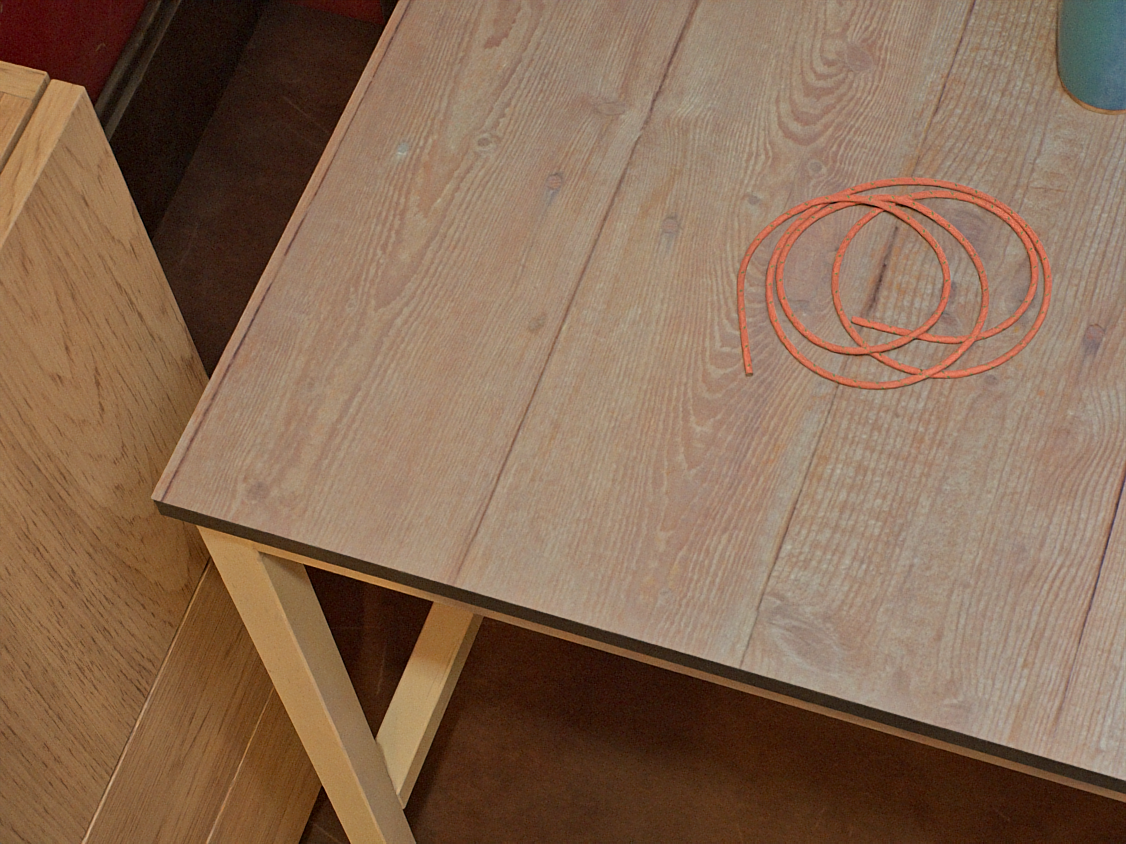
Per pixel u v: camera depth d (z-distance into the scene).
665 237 1.188
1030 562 1.100
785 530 1.107
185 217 2.064
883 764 1.821
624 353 1.154
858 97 1.233
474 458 1.124
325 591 1.888
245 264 2.040
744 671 1.073
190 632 1.358
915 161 1.213
